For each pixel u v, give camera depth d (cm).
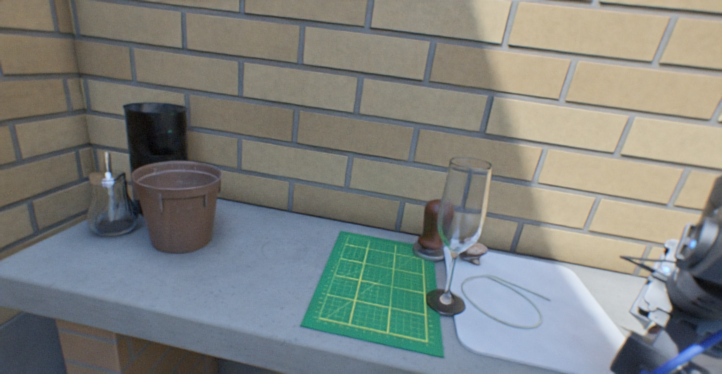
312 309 47.3
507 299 54.4
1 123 60.2
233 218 68.8
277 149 70.6
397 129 65.5
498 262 64.7
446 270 60.8
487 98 61.3
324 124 67.4
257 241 62.0
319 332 43.9
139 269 50.8
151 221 52.9
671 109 57.1
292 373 43.9
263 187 74.1
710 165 59.0
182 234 54.0
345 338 43.5
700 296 31.4
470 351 44.0
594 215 65.0
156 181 58.6
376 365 41.3
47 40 64.9
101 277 48.2
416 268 59.9
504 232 68.8
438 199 62.0
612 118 58.9
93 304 45.6
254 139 71.1
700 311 34.5
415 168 67.5
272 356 43.5
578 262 68.5
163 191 49.6
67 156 72.8
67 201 74.7
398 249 65.1
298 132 68.7
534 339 46.8
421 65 60.9
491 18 56.8
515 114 61.1
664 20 53.4
